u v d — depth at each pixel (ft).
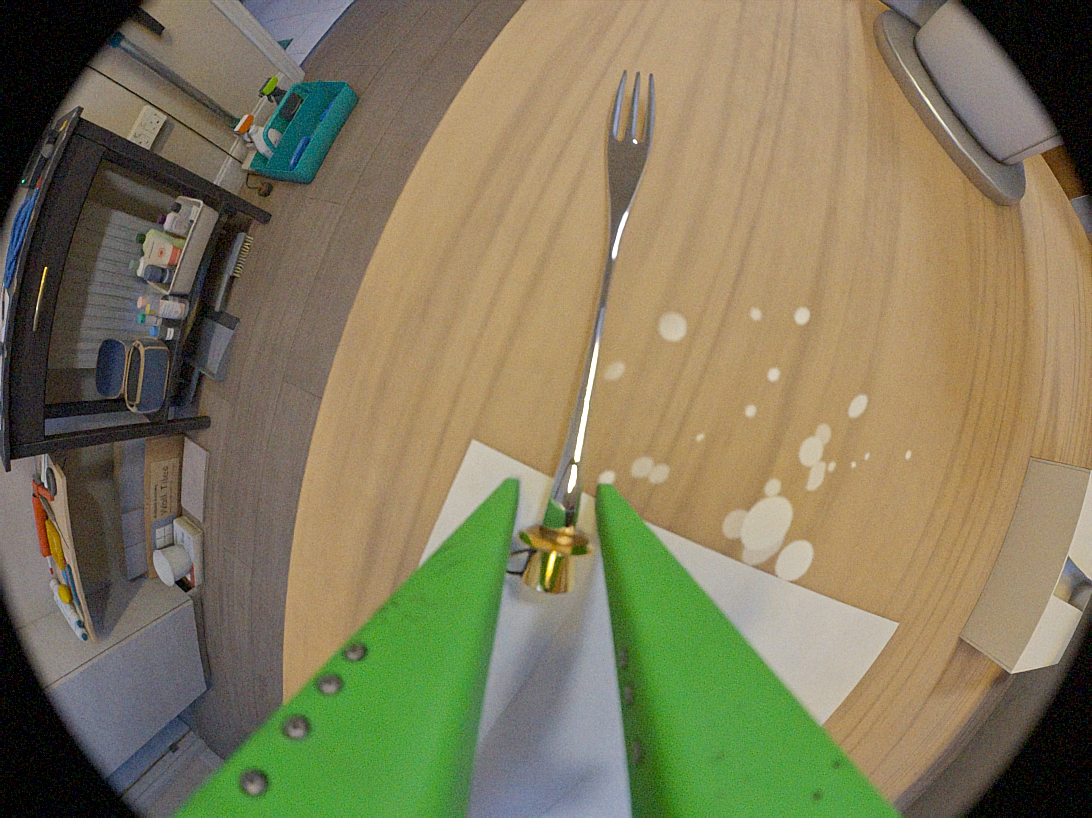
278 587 3.449
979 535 0.365
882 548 0.375
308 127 2.936
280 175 2.922
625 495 0.382
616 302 0.369
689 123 0.349
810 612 0.379
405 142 3.043
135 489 2.708
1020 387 0.342
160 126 1.639
